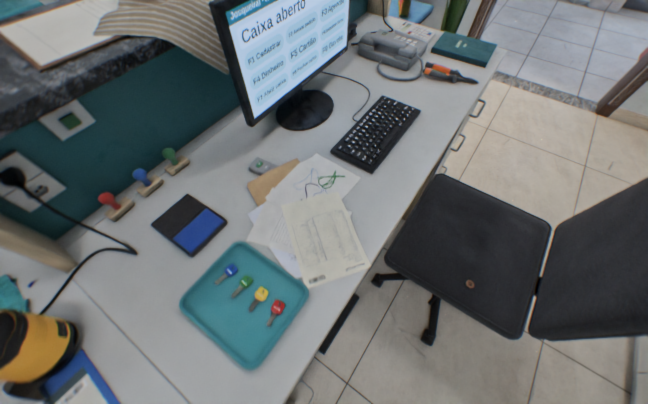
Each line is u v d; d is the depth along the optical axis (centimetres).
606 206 75.1
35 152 52.1
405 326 120.0
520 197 157.2
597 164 170.5
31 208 54.8
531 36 257.8
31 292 56.4
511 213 98.2
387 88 93.9
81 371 48.4
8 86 42.4
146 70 61.1
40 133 51.3
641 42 250.8
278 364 49.1
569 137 183.7
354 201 68.4
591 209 80.6
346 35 84.2
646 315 49.5
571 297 67.0
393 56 98.6
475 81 94.9
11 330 41.2
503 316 79.4
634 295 52.8
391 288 129.1
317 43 74.2
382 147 75.7
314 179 69.7
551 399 105.4
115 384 47.6
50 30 51.4
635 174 166.0
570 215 150.4
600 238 70.3
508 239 92.0
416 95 91.7
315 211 65.1
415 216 97.7
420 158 76.1
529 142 181.4
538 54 240.5
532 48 246.1
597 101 204.4
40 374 45.3
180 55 65.6
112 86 57.2
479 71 99.2
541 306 75.5
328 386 108.1
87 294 56.3
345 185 71.0
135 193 70.1
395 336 117.8
